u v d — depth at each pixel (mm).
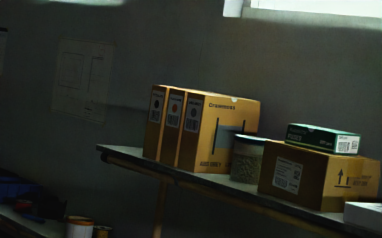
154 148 2713
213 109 2574
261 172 2374
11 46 4120
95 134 3510
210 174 2581
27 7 4030
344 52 2539
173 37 3168
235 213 2841
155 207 3170
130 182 3301
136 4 3363
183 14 3133
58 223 3366
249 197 2323
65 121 3695
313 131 2276
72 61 3687
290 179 2279
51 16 3854
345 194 2219
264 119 2772
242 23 2888
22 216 3381
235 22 2915
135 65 3336
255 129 2681
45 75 3854
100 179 3458
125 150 2858
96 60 3546
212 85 2980
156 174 2671
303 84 2654
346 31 2539
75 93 3649
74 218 3182
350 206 2058
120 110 3389
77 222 3103
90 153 3528
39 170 3829
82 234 3111
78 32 3671
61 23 3784
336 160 2190
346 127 2511
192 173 2543
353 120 2493
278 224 2688
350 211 2057
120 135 3376
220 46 2964
